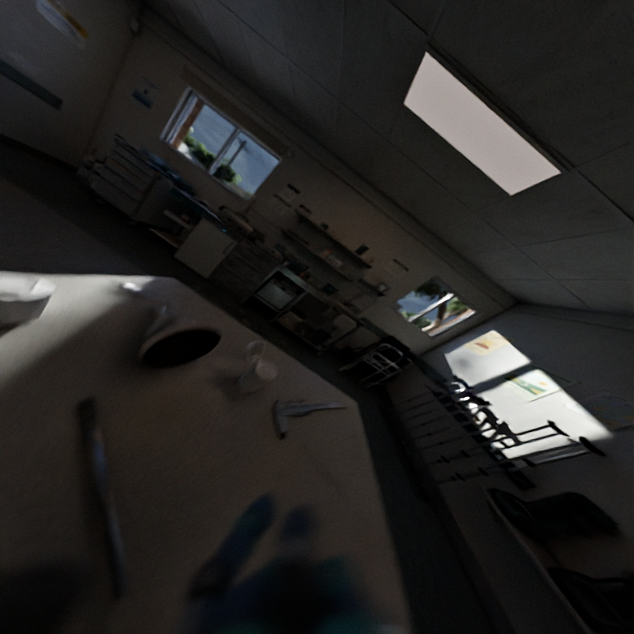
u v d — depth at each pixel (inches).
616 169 30.81
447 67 32.64
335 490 9.36
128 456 5.96
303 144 75.45
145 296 12.85
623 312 54.04
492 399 59.63
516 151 36.83
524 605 31.27
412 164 55.53
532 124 32.44
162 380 8.68
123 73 77.18
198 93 73.18
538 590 31.50
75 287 10.03
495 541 38.11
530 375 57.91
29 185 58.27
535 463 41.39
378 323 97.31
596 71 24.45
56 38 63.16
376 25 34.09
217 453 7.55
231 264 74.82
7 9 54.94
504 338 74.50
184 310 14.22
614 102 25.58
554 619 28.98
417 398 78.81
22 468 4.67
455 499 46.85
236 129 79.20
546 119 30.90
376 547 8.26
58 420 5.69
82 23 64.02
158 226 87.69
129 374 8.02
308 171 79.17
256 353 12.24
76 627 3.61
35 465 4.81
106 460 5.46
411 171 58.29
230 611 2.38
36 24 59.26
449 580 33.74
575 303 62.96
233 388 10.82
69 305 8.98
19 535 3.99
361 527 8.60
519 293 78.33
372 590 6.90
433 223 73.99
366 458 12.76
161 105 78.99
